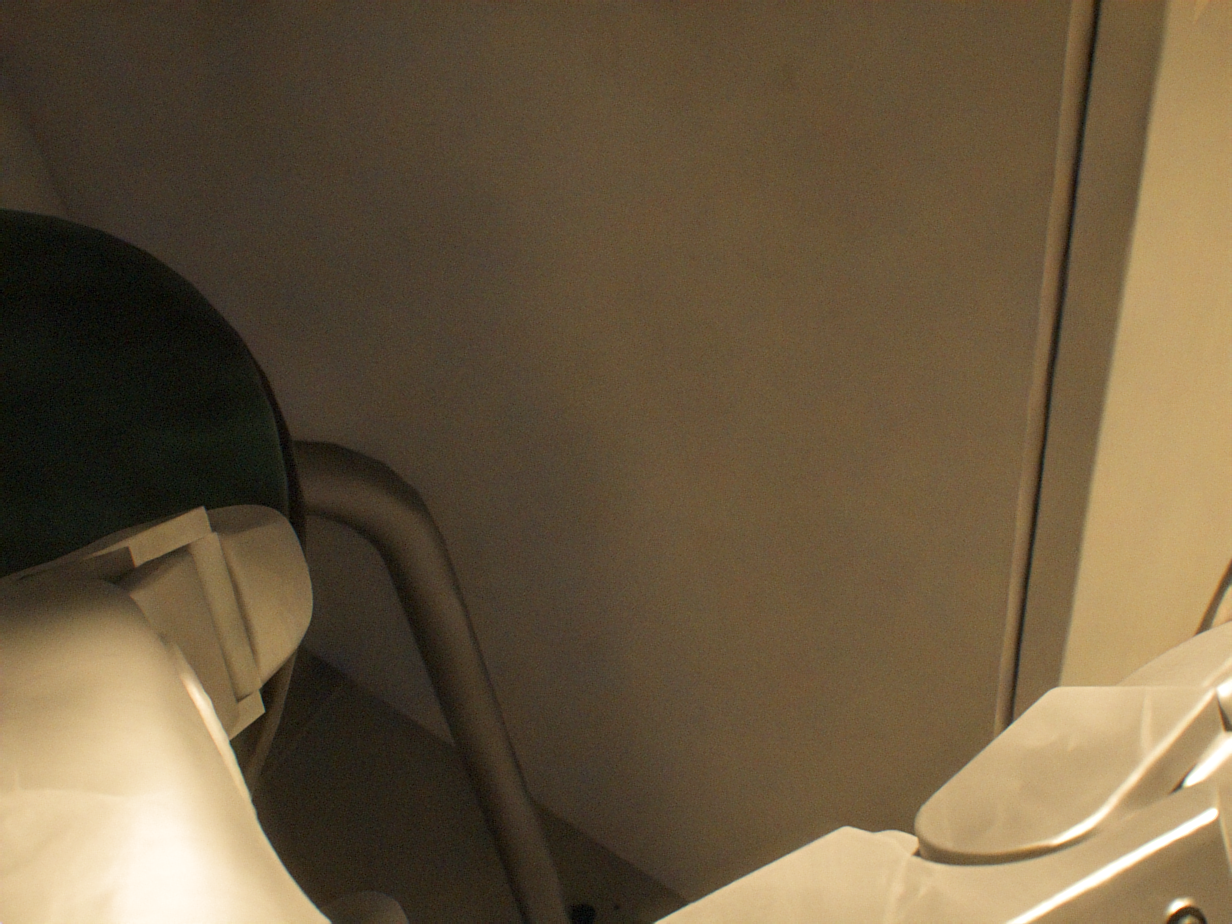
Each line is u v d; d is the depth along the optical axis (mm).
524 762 936
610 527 653
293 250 671
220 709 158
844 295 455
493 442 670
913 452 484
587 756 858
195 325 386
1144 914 87
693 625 664
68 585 115
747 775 734
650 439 583
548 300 563
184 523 179
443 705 507
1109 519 501
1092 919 86
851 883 95
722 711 704
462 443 691
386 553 444
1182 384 531
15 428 370
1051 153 371
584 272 535
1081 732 107
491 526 732
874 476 506
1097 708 110
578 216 515
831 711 635
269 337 752
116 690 91
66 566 159
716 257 482
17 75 736
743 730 703
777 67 410
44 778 81
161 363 378
